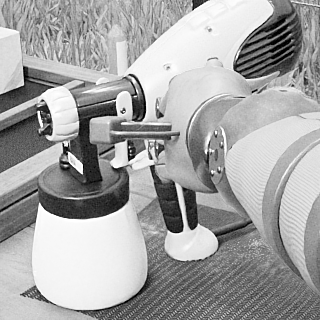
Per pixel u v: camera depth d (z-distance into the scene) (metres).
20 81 1.193
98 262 0.717
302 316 0.721
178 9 4.550
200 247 0.809
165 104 0.618
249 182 0.383
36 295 0.763
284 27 0.801
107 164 0.756
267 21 0.729
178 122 0.556
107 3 4.833
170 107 0.572
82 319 0.728
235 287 0.768
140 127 0.559
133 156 0.744
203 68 0.572
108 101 0.700
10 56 1.164
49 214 0.720
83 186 0.716
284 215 0.337
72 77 1.163
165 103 0.617
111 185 0.717
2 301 0.756
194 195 0.793
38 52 4.055
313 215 0.301
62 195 0.702
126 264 0.733
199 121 0.483
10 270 0.805
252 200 0.381
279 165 0.347
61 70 1.188
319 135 0.343
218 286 0.771
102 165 0.754
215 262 0.809
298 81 3.587
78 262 0.716
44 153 0.926
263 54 0.736
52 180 0.729
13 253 0.834
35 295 0.764
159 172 0.639
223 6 0.729
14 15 4.784
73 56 2.776
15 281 0.787
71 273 0.720
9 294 0.766
